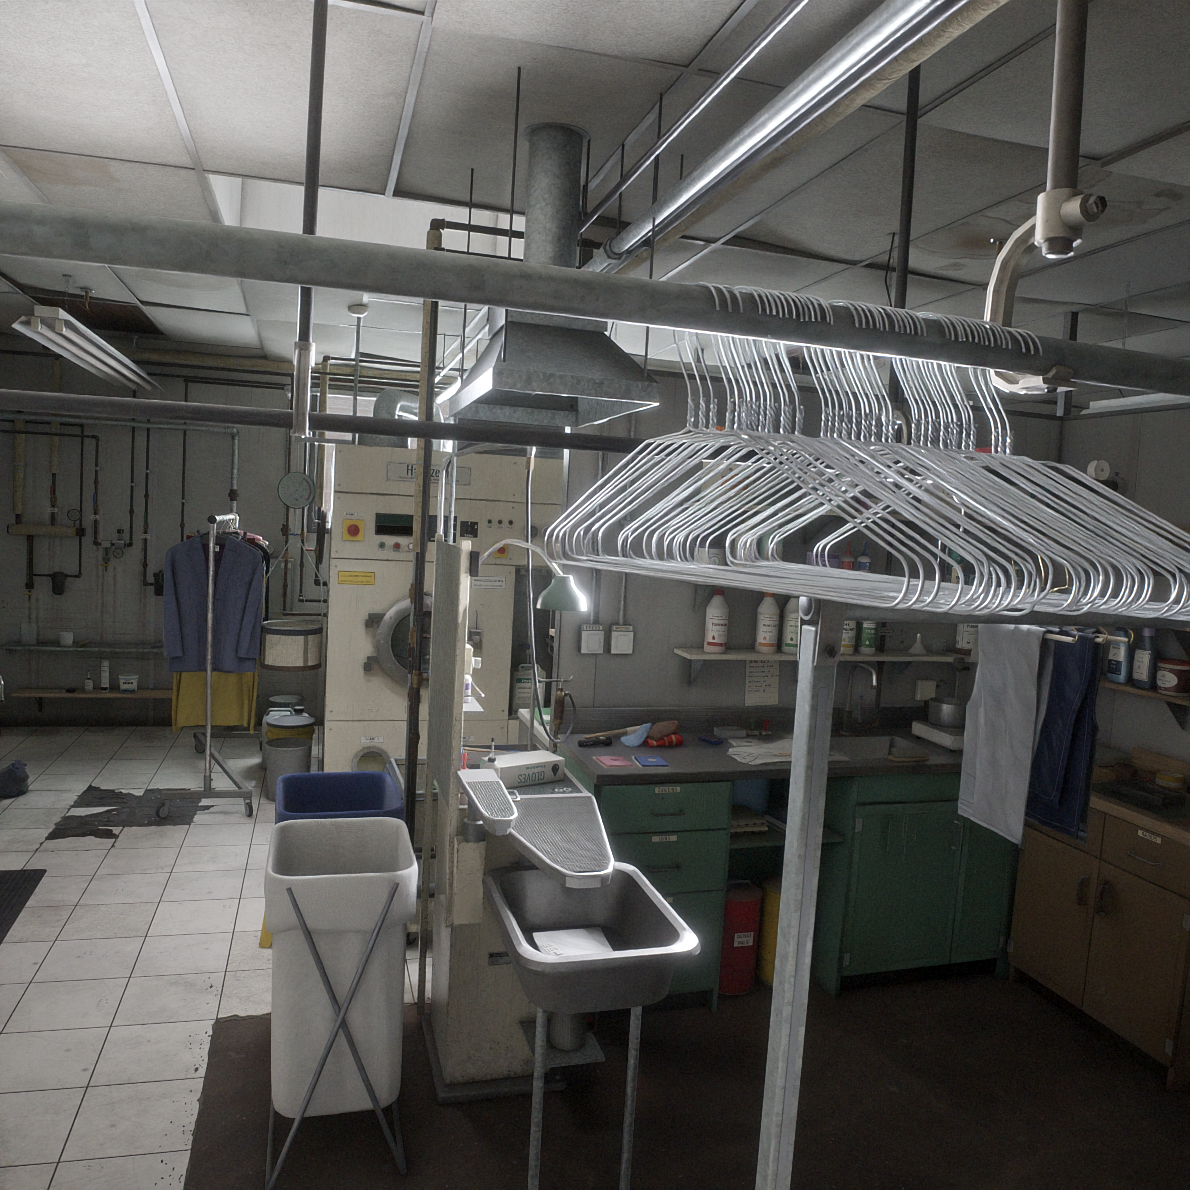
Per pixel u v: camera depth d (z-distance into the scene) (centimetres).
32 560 638.9
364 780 312.2
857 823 331.3
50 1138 237.3
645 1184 236.5
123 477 660.6
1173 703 342.2
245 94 231.1
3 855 422.7
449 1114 260.7
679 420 358.5
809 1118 267.3
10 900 374.7
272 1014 230.0
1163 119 213.7
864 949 338.0
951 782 344.5
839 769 327.5
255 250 58.5
